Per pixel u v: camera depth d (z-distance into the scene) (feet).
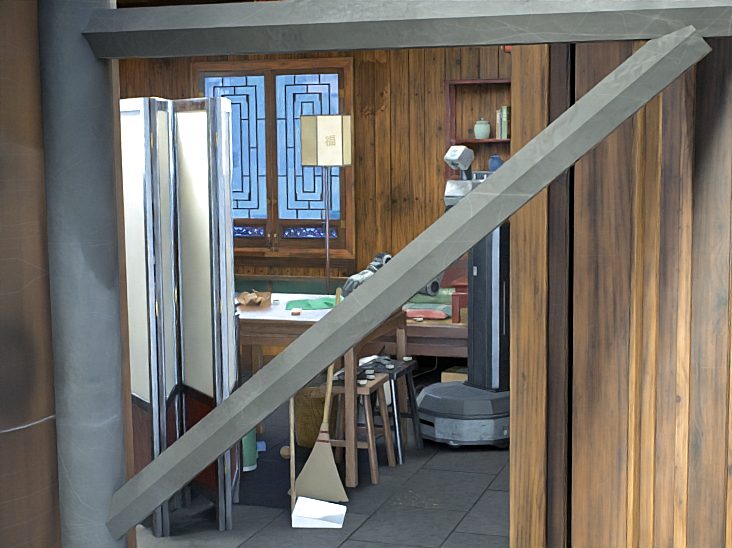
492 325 20.723
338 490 17.489
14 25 0.848
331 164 23.272
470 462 19.551
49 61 0.873
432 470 19.114
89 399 0.901
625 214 7.022
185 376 17.086
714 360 11.121
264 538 15.977
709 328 11.103
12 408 0.862
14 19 0.848
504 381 20.876
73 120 0.877
